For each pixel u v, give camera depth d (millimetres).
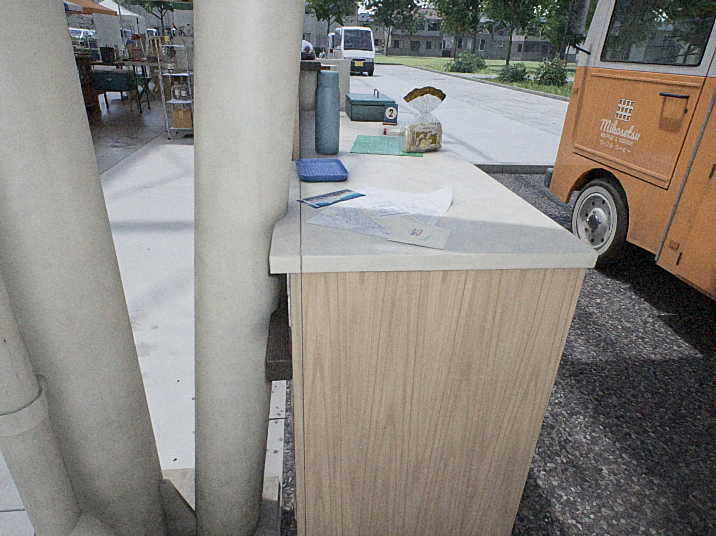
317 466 905
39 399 744
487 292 773
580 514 1324
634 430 1627
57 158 698
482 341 818
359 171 1177
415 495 979
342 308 752
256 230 804
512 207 956
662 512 1336
